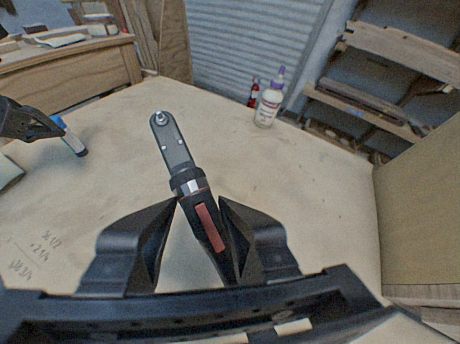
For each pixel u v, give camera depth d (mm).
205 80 2064
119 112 397
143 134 350
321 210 272
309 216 262
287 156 354
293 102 1711
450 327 117
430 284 142
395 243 211
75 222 212
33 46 346
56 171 262
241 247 101
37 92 337
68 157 286
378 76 1132
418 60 741
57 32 391
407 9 788
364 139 1465
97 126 353
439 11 701
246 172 310
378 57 1053
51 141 308
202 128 385
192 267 197
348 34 858
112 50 442
